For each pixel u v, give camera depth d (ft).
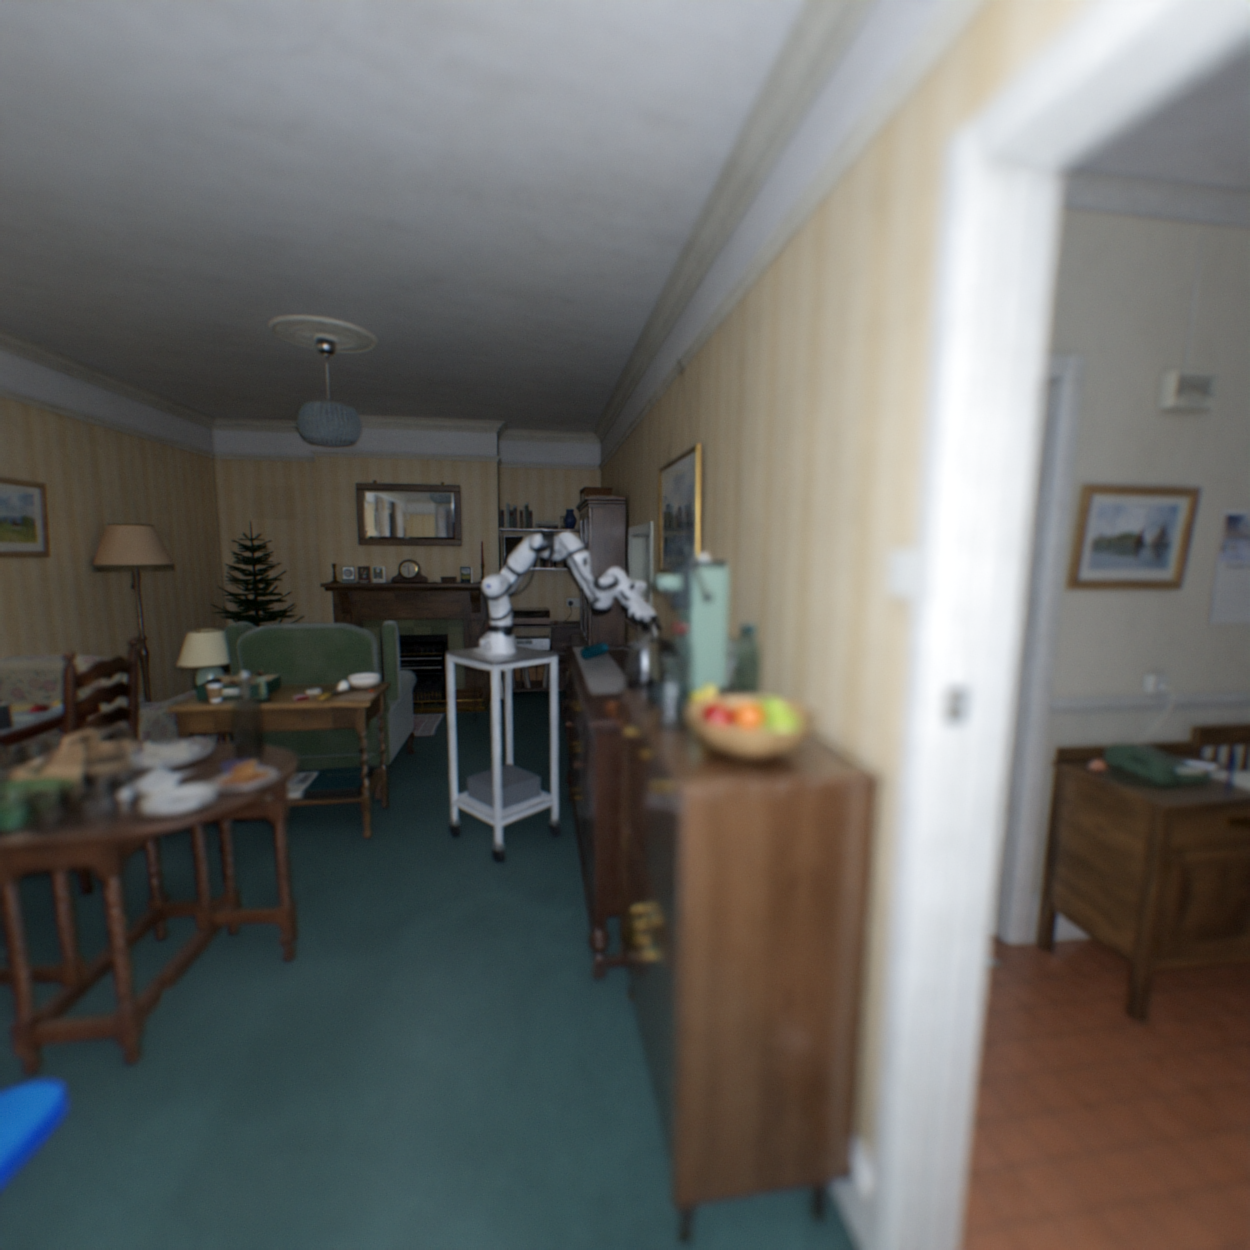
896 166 3.674
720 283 7.111
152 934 7.366
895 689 3.743
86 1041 5.760
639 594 8.304
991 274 3.013
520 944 7.236
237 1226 4.198
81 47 4.636
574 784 9.965
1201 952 6.126
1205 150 5.701
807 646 4.945
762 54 4.648
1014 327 3.026
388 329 10.498
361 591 17.915
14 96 5.146
